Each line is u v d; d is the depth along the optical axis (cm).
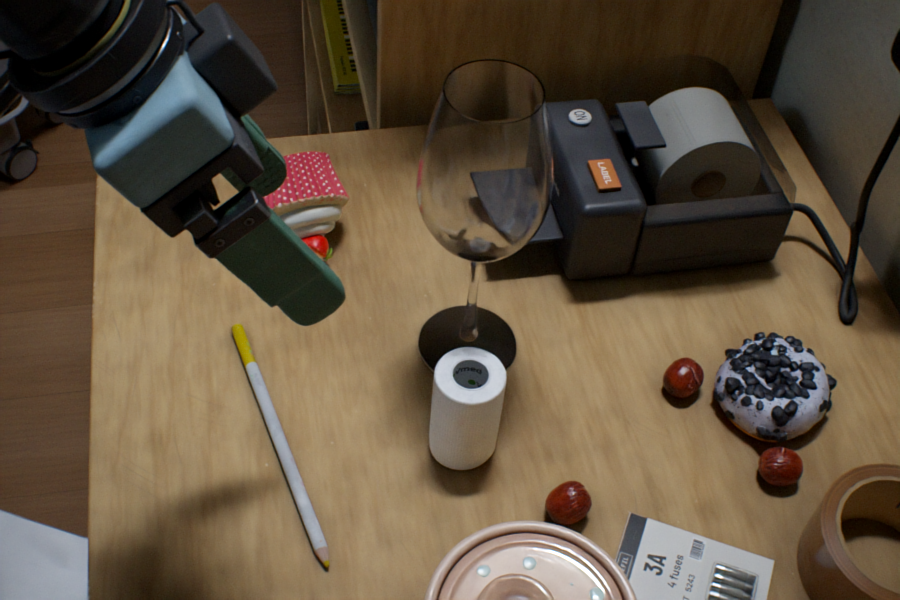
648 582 64.7
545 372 75.1
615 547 66.3
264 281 46.1
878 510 67.6
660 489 69.3
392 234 83.1
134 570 63.4
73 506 165.4
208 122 40.7
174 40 41.3
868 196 76.4
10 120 202.2
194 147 41.2
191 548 64.6
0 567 82.7
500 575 56.6
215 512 66.4
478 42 90.3
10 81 40.8
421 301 78.7
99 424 70.1
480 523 67.0
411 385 73.7
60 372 182.2
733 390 71.3
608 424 72.5
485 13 88.2
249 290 78.5
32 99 40.1
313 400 72.4
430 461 69.8
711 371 75.9
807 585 64.6
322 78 165.5
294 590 63.3
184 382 72.8
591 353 76.4
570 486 66.1
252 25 250.8
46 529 85.2
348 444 70.3
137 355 74.0
